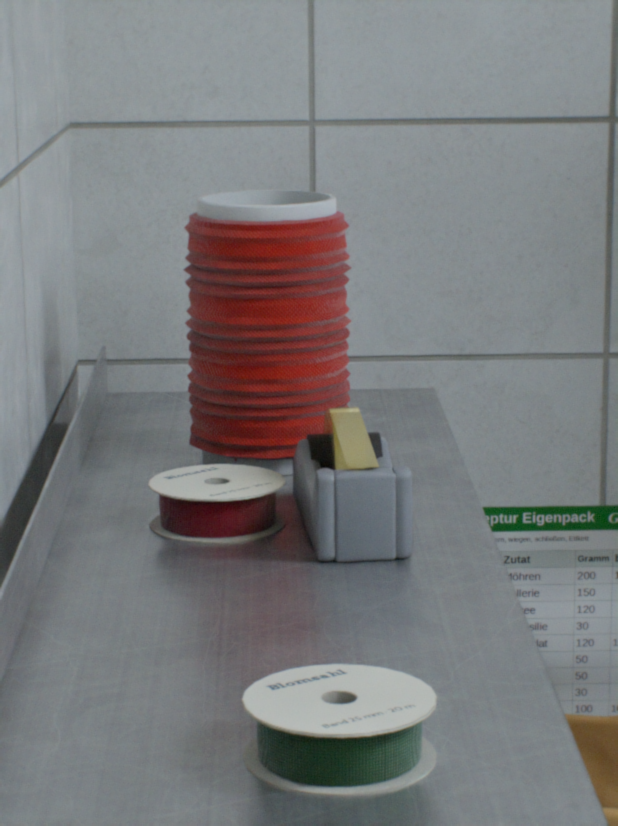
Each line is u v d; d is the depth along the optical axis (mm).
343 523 1181
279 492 1347
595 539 1728
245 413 1371
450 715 947
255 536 1240
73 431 1374
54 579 1162
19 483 1280
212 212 1362
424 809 843
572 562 1732
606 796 1557
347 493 1177
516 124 1648
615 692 1760
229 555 1205
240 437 1379
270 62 1632
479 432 1707
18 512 1273
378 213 1662
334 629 1070
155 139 1644
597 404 1704
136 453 1457
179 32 1625
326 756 861
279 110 1641
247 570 1175
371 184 1657
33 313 1370
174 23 1624
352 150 1650
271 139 1647
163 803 852
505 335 1688
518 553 1729
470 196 1661
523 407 1703
